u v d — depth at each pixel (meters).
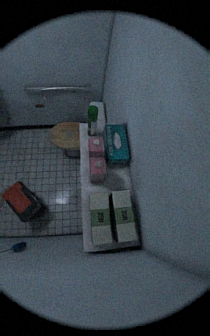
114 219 0.669
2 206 1.843
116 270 0.440
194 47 0.280
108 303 0.251
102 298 0.273
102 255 0.653
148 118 0.575
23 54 1.175
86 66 1.405
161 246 0.501
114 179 0.811
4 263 0.534
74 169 2.159
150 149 0.572
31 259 0.624
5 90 1.529
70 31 1.052
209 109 0.277
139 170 0.696
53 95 1.722
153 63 0.492
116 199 0.672
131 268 0.444
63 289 0.323
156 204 0.538
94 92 1.748
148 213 0.611
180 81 0.360
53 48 1.180
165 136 0.460
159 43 0.430
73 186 2.068
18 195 1.458
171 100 0.411
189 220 0.357
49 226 1.844
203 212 0.309
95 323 0.185
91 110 0.692
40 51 1.185
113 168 0.833
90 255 0.670
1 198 1.875
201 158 0.313
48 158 2.168
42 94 1.683
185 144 0.366
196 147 0.327
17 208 1.413
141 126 0.650
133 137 0.761
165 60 0.414
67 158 2.209
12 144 2.172
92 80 1.578
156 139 0.520
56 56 1.261
